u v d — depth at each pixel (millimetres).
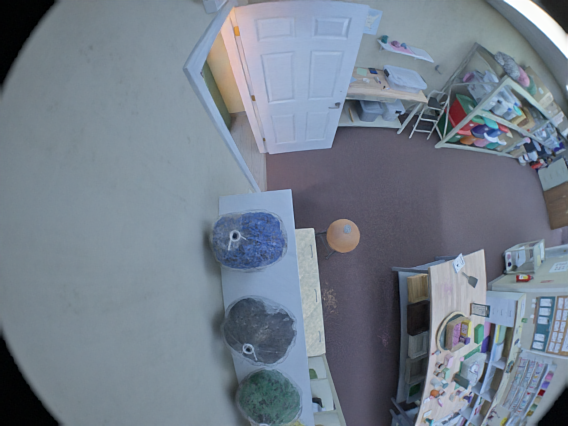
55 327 55
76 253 123
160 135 330
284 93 1581
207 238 559
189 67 383
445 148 2766
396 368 1894
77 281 115
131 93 214
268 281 615
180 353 288
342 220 1806
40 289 53
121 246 214
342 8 756
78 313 100
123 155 224
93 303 132
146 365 181
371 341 2033
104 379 86
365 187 2549
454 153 2749
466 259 1419
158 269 303
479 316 1249
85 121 129
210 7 387
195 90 465
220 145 728
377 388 1814
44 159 71
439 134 2606
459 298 1324
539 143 1935
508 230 2373
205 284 496
